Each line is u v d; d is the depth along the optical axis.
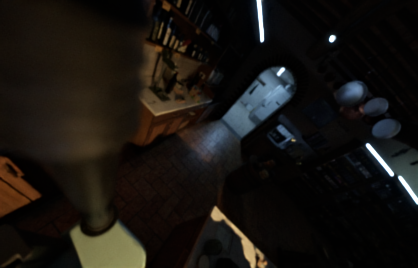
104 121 0.055
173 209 1.470
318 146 2.863
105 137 0.063
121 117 0.062
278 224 2.497
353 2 1.157
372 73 1.810
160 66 1.466
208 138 2.928
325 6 1.568
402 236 2.679
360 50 1.598
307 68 2.498
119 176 1.337
